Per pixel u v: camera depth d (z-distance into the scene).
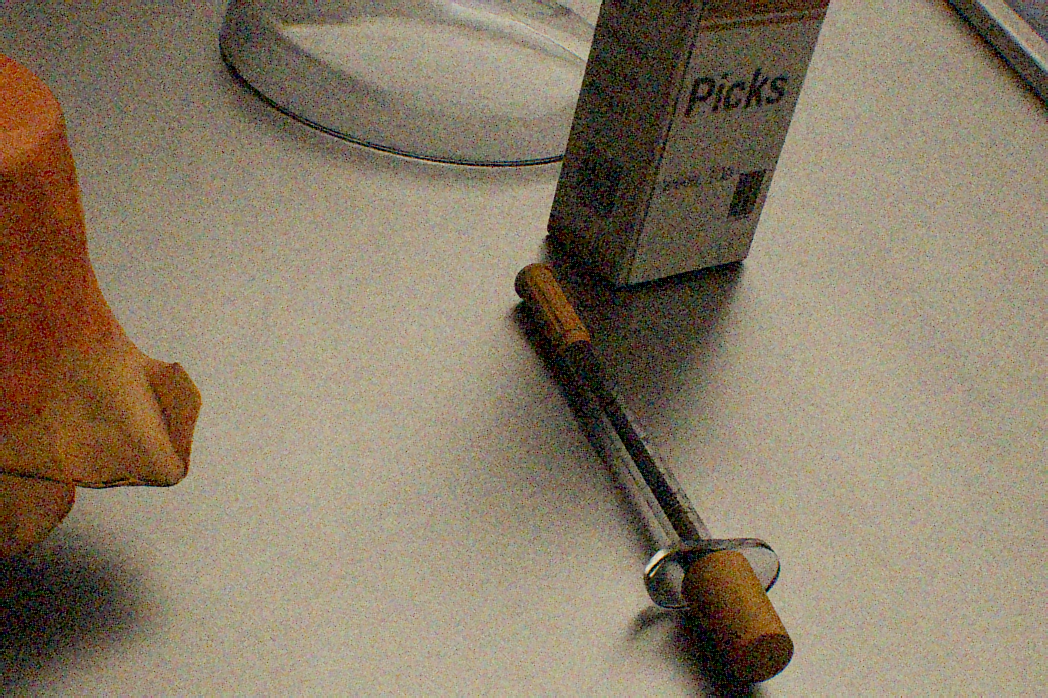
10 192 0.210
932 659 0.263
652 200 0.332
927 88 0.477
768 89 0.335
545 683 0.240
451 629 0.246
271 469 0.269
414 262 0.335
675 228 0.341
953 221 0.404
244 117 0.374
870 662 0.259
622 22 0.325
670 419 0.305
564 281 0.341
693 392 0.315
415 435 0.285
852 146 0.431
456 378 0.302
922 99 0.469
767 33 0.325
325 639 0.239
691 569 0.255
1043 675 0.266
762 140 0.343
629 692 0.242
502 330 0.320
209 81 0.385
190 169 0.348
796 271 0.366
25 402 0.217
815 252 0.375
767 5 0.321
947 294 0.371
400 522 0.264
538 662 0.244
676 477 0.290
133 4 0.413
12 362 0.215
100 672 0.225
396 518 0.265
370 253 0.334
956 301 0.369
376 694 0.232
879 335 0.349
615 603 0.258
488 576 0.258
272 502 0.262
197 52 0.397
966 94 0.479
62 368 0.225
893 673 0.258
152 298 0.304
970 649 0.267
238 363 0.292
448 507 0.270
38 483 0.220
